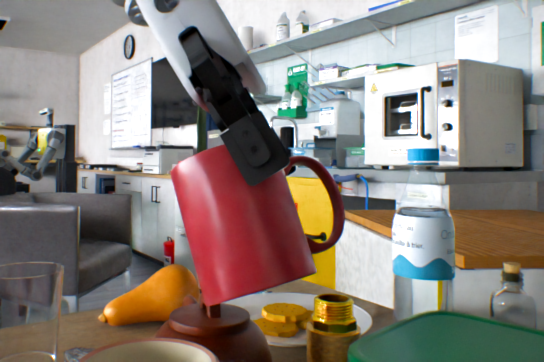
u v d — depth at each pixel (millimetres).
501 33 2194
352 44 2959
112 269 2724
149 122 5601
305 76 3310
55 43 7403
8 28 6559
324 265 2223
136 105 5955
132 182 4880
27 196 3012
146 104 5685
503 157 1934
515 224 1249
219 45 329
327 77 2844
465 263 834
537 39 1947
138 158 5767
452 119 1811
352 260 1403
